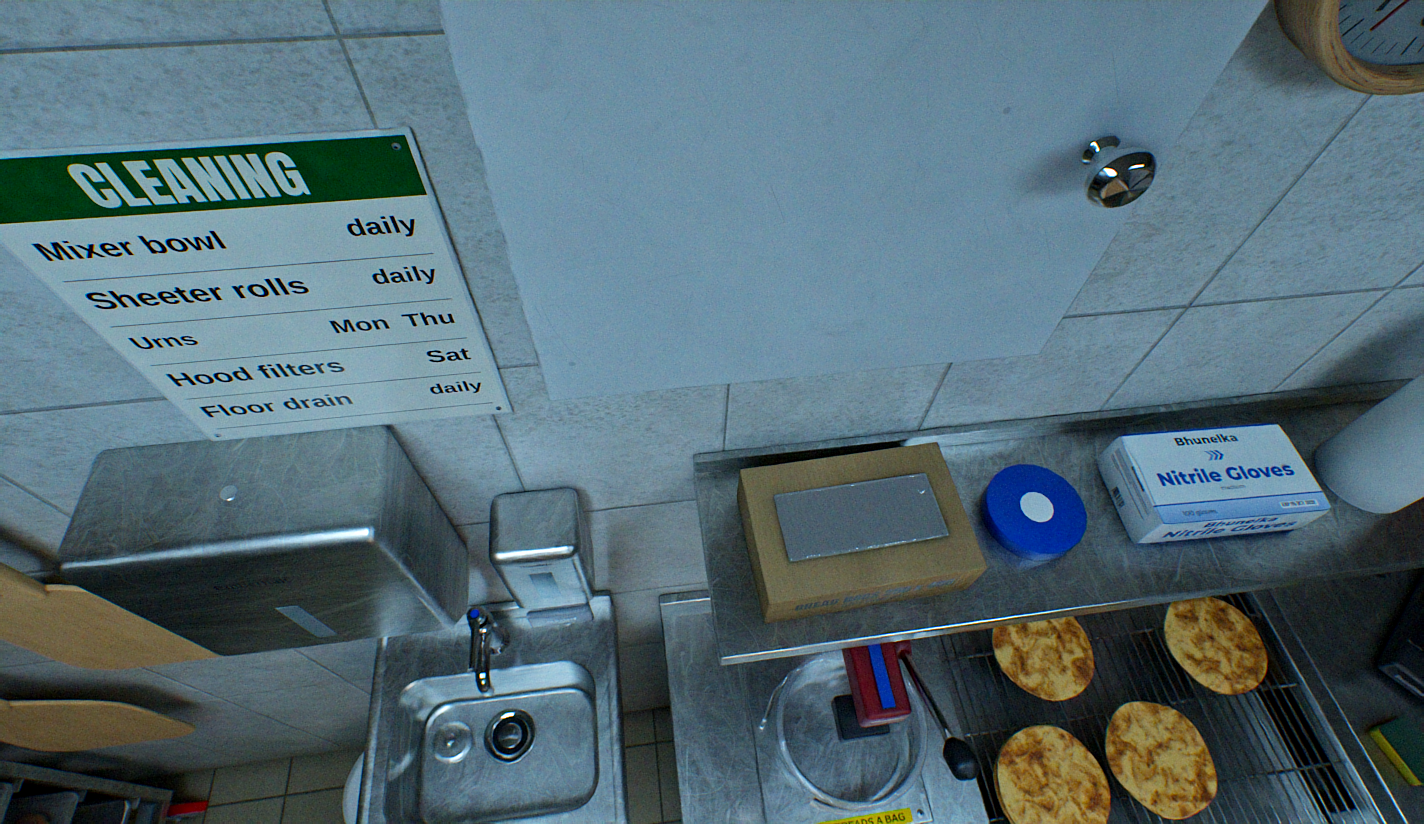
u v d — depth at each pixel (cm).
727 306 43.5
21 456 70.0
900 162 36.2
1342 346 88.7
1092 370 85.0
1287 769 122.5
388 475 71.5
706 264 40.3
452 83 45.1
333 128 46.4
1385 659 129.8
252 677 135.3
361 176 49.0
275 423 70.5
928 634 80.8
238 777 192.8
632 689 184.1
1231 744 124.0
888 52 31.1
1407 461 82.3
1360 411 98.4
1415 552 86.6
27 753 156.7
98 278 52.9
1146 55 33.0
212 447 71.3
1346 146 60.4
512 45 28.5
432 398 70.8
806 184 36.6
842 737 100.0
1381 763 123.0
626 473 89.8
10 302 54.3
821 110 33.1
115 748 163.4
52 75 41.2
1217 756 131.7
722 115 32.6
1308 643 134.4
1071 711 135.3
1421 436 79.9
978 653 141.0
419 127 47.2
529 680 123.5
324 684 145.2
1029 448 93.2
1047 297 47.1
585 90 30.6
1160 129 36.7
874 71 31.8
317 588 74.0
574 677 124.7
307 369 64.6
